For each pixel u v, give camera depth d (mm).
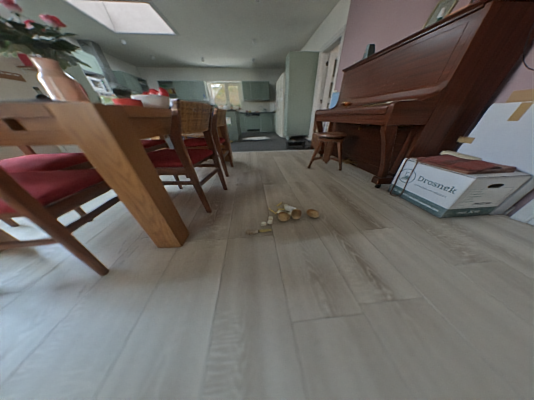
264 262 748
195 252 808
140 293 622
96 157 521
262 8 2800
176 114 748
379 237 893
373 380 411
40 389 403
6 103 420
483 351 459
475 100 1063
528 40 890
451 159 1024
